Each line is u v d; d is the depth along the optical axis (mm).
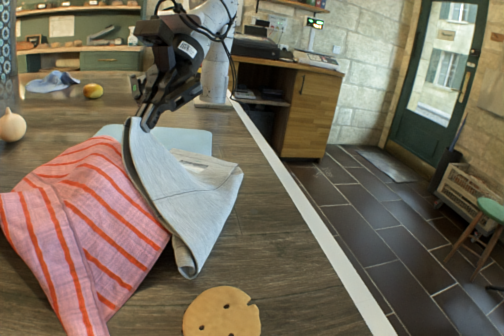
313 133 2303
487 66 1719
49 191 246
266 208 398
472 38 1832
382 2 2399
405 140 2848
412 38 2597
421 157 2605
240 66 2428
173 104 362
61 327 177
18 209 207
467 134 2014
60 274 198
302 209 412
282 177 500
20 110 654
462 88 2032
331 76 2083
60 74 1045
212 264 285
